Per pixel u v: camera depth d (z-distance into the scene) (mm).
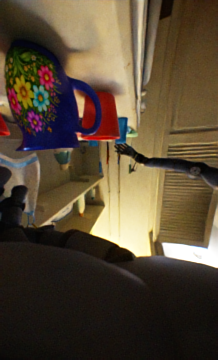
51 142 177
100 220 1680
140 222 1525
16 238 88
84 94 290
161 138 1143
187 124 985
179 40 880
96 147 1422
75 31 150
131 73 236
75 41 160
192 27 868
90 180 1287
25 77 155
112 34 153
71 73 217
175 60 904
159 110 1126
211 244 2181
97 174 1509
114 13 135
